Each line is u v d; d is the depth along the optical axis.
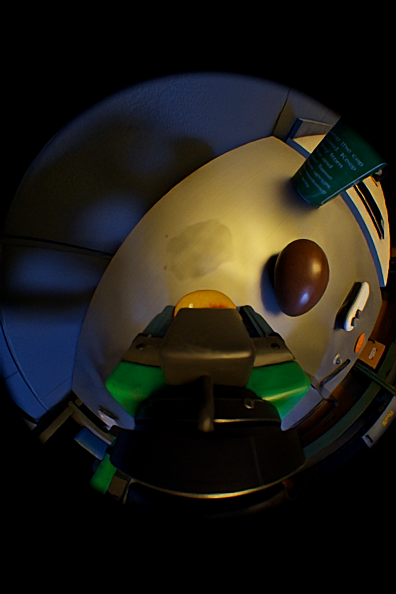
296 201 0.123
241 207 0.129
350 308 0.115
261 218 0.129
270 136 0.105
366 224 0.126
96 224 0.087
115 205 0.090
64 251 0.067
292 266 0.089
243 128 0.077
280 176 0.119
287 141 0.127
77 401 0.224
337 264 0.130
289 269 0.092
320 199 0.099
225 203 0.129
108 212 0.089
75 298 0.118
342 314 0.126
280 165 0.115
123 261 0.140
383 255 0.126
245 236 0.133
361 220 0.135
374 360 0.397
